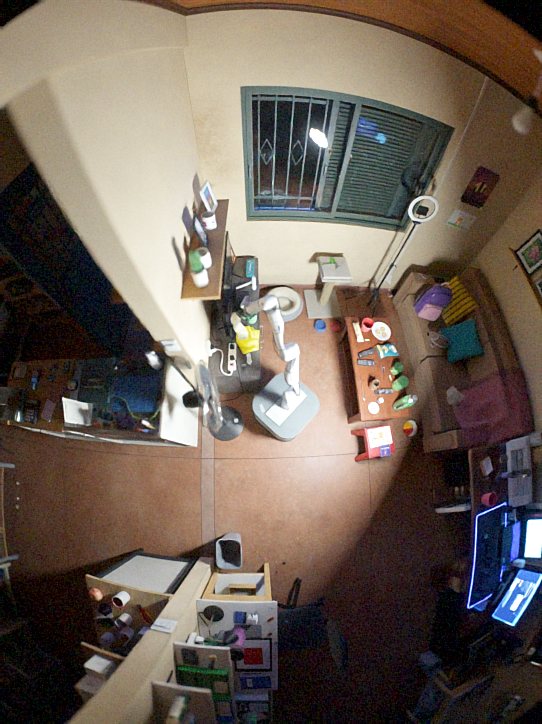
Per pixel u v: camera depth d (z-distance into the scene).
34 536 1.788
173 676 0.553
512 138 0.721
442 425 1.851
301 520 2.014
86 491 2.042
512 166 0.949
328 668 1.378
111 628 0.942
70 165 0.354
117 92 0.354
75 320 1.760
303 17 0.400
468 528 1.875
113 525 1.943
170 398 1.545
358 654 1.431
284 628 1.283
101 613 0.940
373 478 2.132
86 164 0.375
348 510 2.036
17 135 0.703
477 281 1.917
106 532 1.910
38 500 1.952
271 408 2.056
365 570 1.816
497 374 1.634
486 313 1.848
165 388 1.463
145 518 1.990
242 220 1.935
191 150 1.156
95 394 1.401
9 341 2.295
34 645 1.083
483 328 1.798
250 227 2.012
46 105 0.190
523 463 1.318
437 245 2.033
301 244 2.208
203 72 0.759
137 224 0.694
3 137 0.642
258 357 1.949
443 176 1.304
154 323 1.063
